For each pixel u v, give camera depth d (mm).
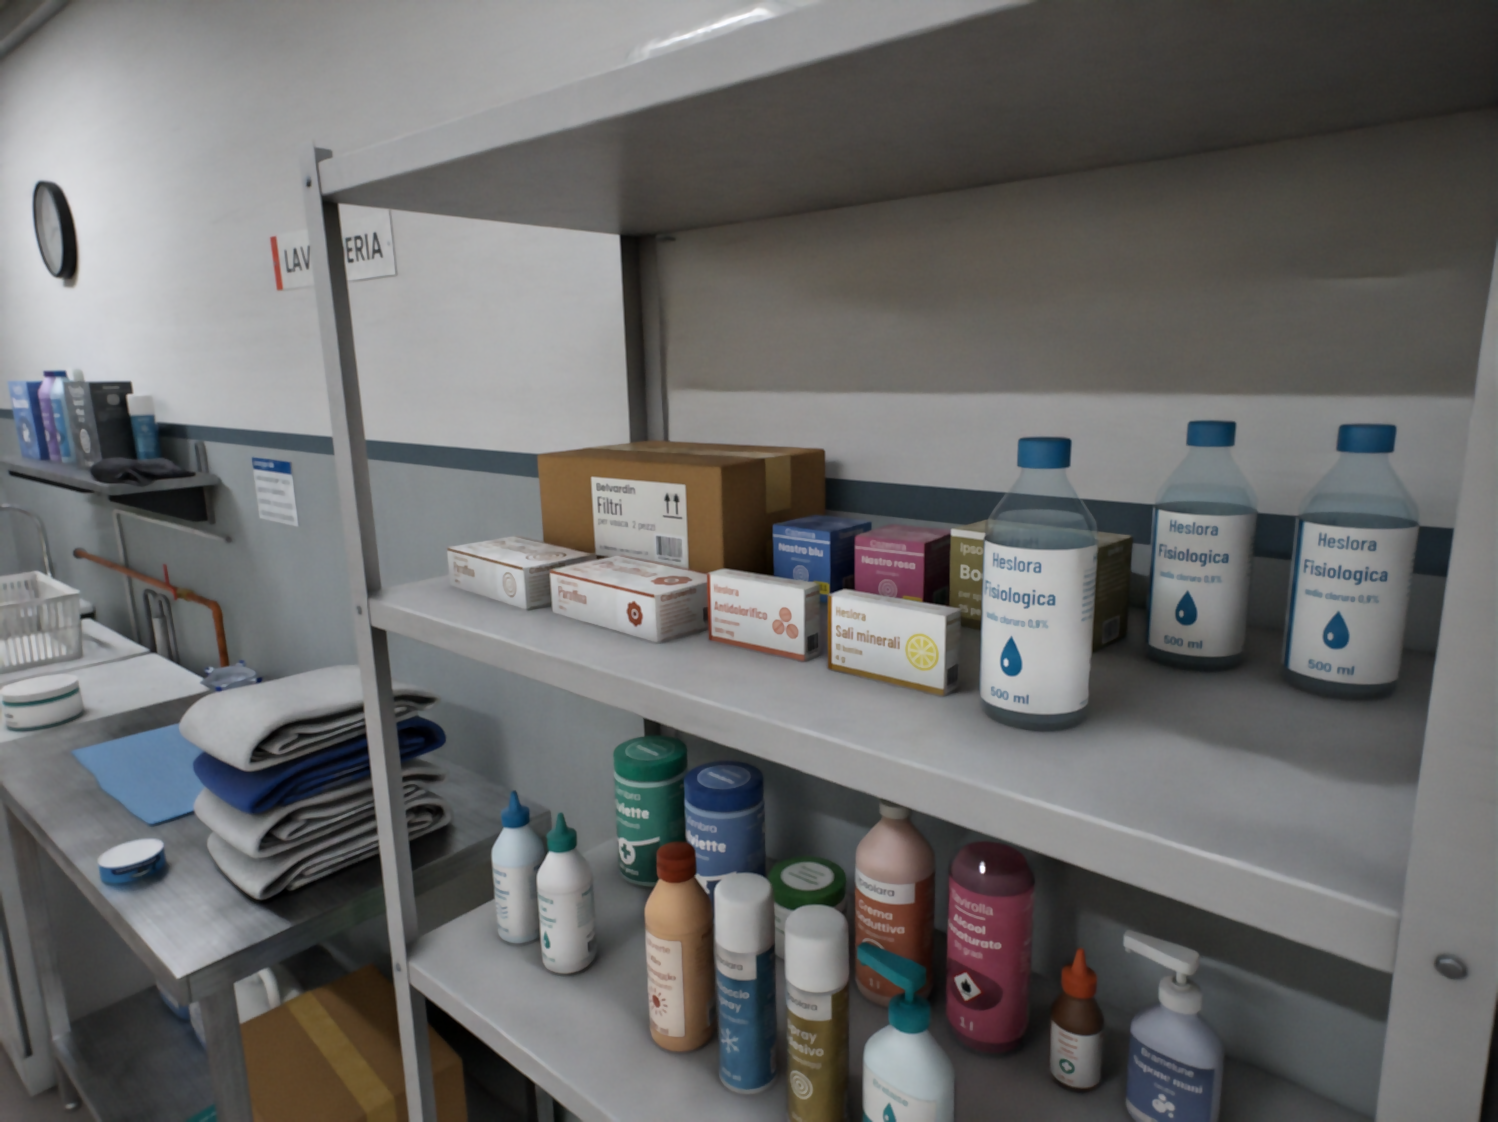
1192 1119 820
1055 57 538
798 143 736
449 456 1706
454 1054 1728
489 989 1055
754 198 984
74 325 2994
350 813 1494
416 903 2117
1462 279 725
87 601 3473
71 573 3548
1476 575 377
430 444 1742
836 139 725
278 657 2393
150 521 2856
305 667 2294
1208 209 829
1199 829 492
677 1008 940
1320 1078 897
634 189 918
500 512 1631
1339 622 658
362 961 2376
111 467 2269
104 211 2636
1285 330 806
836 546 947
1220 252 829
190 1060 2085
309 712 1431
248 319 2157
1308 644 676
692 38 681
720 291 1214
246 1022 1828
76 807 1744
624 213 1066
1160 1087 831
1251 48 533
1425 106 677
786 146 745
